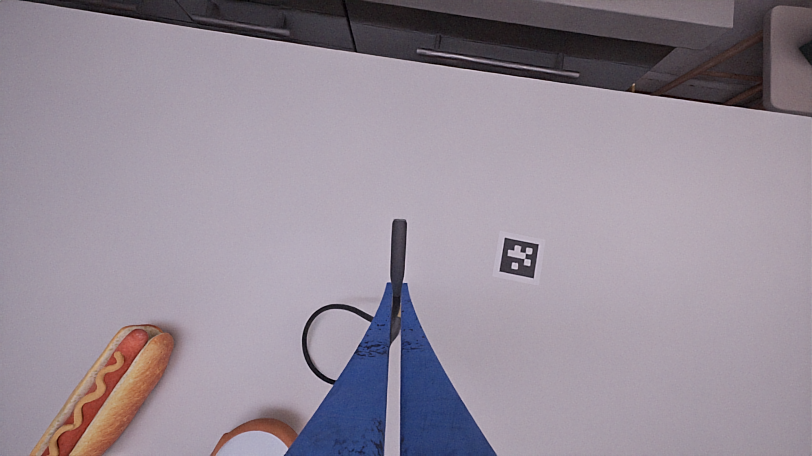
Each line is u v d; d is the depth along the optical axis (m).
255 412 0.320
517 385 0.325
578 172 0.355
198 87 0.366
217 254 0.341
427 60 0.546
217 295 0.336
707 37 0.377
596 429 0.320
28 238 0.343
